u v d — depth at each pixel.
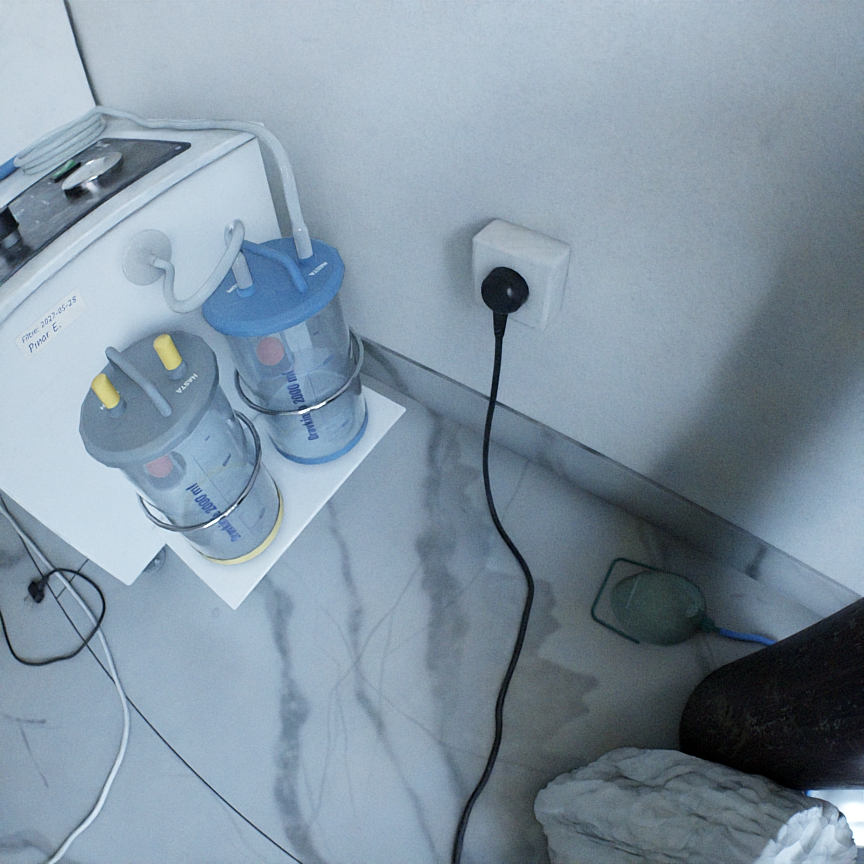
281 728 0.480
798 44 0.176
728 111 0.242
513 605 0.566
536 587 0.578
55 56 0.506
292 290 0.401
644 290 0.397
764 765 0.284
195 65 0.470
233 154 0.393
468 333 0.580
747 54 0.204
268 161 0.547
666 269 0.368
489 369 0.605
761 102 0.222
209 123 0.412
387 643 0.544
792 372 0.349
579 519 0.627
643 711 0.476
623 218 0.359
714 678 0.442
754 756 0.297
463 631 0.550
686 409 0.459
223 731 0.472
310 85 0.421
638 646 0.524
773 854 0.181
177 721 0.474
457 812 0.422
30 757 0.407
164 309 0.416
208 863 0.366
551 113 0.325
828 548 0.440
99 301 0.348
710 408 0.438
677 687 0.487
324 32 0.360
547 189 0.381
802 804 0.206
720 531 0.537
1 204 0.400
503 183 0.402
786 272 0.297
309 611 0.567
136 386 0.346
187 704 0.489
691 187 0.303
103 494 0.433
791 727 0.256
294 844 0.393
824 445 0.369
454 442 0.703
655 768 0.349
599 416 0.546
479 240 0.416
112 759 0.431
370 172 0.476
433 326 0.608
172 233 0.383
